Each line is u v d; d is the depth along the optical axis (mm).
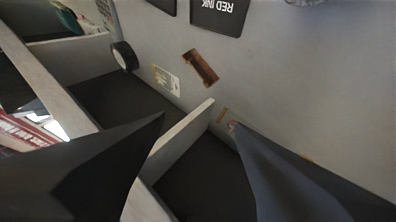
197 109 314
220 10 212
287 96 220
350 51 152
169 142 260
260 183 77
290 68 196
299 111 221
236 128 113
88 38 488
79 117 241
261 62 217
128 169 69
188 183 362
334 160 231
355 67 156
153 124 87
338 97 180
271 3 171
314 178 51
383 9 128
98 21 546
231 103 311
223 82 292
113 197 61
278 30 181
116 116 479
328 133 213
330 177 53
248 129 97
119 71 630
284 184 61
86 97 526
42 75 300
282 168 62
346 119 188
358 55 150
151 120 85
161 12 298
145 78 560
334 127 203
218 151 419
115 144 54
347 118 187
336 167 236
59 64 469
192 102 422
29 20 698
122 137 58
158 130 100
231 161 402
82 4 555
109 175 55
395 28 129
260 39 200
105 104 510
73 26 681
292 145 267
